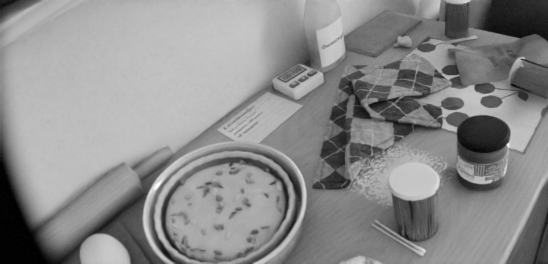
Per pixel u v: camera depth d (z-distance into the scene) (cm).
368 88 66.2
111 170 43.1
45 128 32.5
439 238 44.3
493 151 47.7
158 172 49.4
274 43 72.5
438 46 85.5
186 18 54.1
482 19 106.8
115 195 39.0
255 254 36.4
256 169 49.3
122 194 40.0
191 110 57.2
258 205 43.5
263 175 48.3
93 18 39.2
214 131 59.6
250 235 39.0
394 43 87.0
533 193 50.3
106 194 38.0
